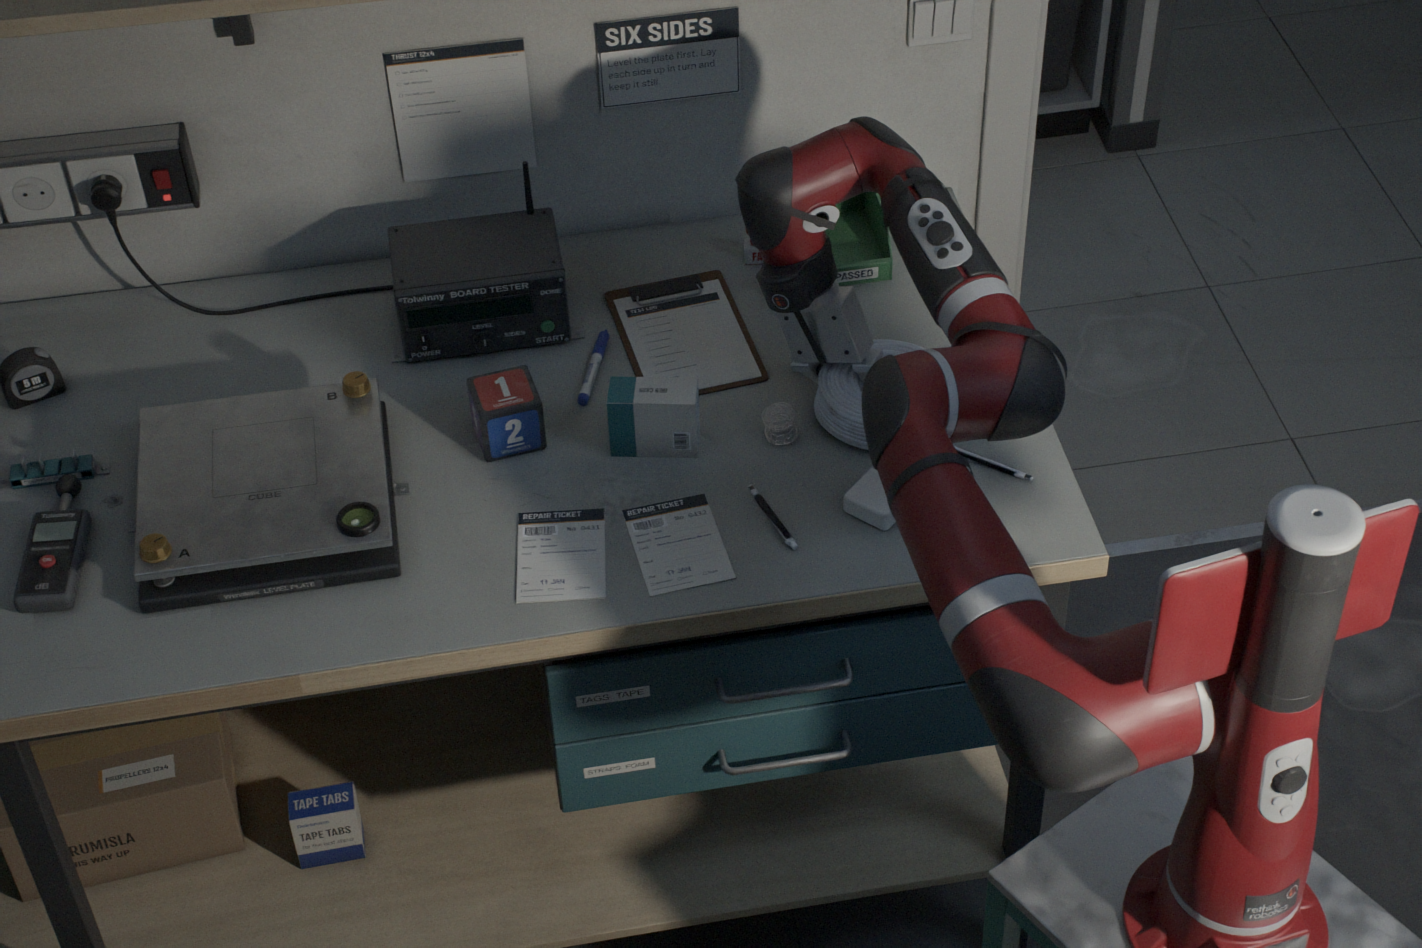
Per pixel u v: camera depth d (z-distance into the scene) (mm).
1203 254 4361
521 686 3249
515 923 2943
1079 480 3893
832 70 2908
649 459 2672
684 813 3071
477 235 2813
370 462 2588
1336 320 4202
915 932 3203
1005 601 2089
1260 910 2149
